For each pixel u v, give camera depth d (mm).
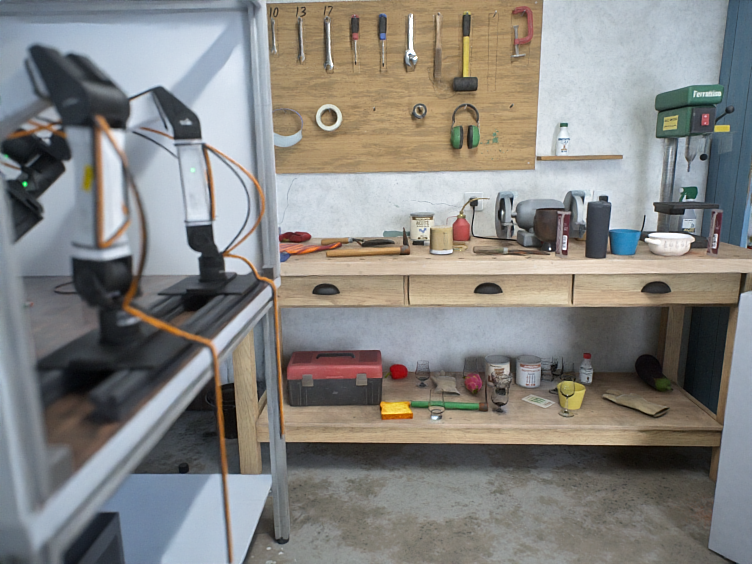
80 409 781
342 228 2607
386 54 2415
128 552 1490
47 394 793
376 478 2229
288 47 2427
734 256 1949
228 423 2537
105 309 868
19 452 523
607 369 2699
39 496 558
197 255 1704
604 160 2488
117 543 1292
